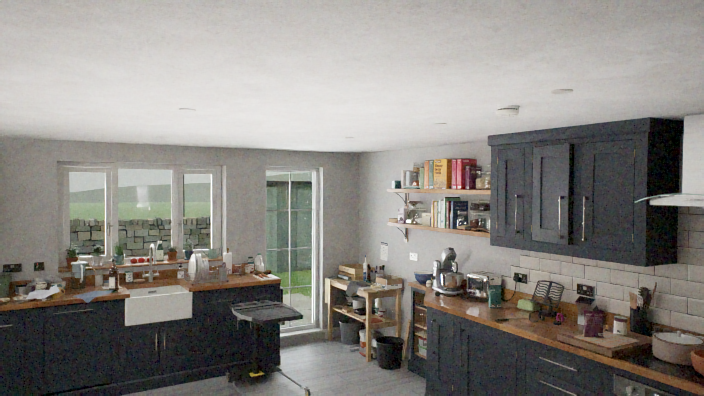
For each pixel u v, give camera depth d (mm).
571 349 3283
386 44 1541
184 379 5070
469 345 4114
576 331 3453
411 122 3415
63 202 5234
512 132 4028
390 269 6123
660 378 2823
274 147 5731
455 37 1467
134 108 2881
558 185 3689
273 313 4819
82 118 3347
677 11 1264
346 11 1253
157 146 5476
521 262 4426
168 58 1735
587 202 3503
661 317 3443
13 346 4394
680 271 3340
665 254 3296
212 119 3326
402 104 2665
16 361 4407
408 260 5817
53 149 5014
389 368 5443
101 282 5142
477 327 4026
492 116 3112
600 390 3148
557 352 3402
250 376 4977
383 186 6237
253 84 2162
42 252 4989
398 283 5825
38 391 4491
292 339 6302
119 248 5403
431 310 4499
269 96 2449
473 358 4077
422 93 2348
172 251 5637
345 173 6618
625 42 1526
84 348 4660
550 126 3625
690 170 3057
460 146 5074
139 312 4853
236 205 5914
